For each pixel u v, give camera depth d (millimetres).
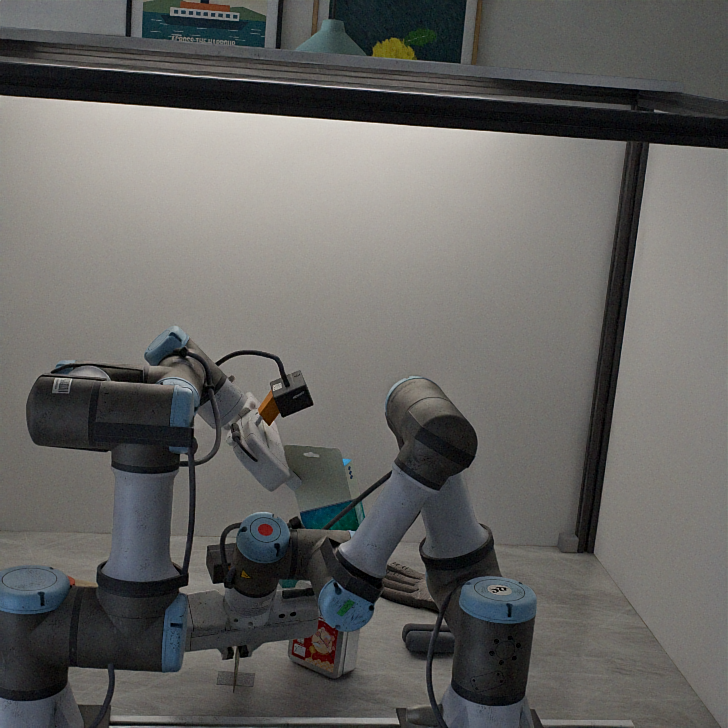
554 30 4864
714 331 1837
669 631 1948
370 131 2099
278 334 2168
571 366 2247
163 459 1405
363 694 1761
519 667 1504
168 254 2110
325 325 2174
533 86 2089
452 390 2231
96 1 4676
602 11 4864
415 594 2042
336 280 2156
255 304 2150
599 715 1759
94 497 2203
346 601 1463
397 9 4762
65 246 2087
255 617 1664
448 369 2221
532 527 2317
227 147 2077
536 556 2279
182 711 1680
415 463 1458
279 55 1907
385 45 4791
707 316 1864
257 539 1547
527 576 2192
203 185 2088
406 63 1933
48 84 1230
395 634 1943
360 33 4771
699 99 1854
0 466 2168
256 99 1257
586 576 2212
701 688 1823
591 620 2045
